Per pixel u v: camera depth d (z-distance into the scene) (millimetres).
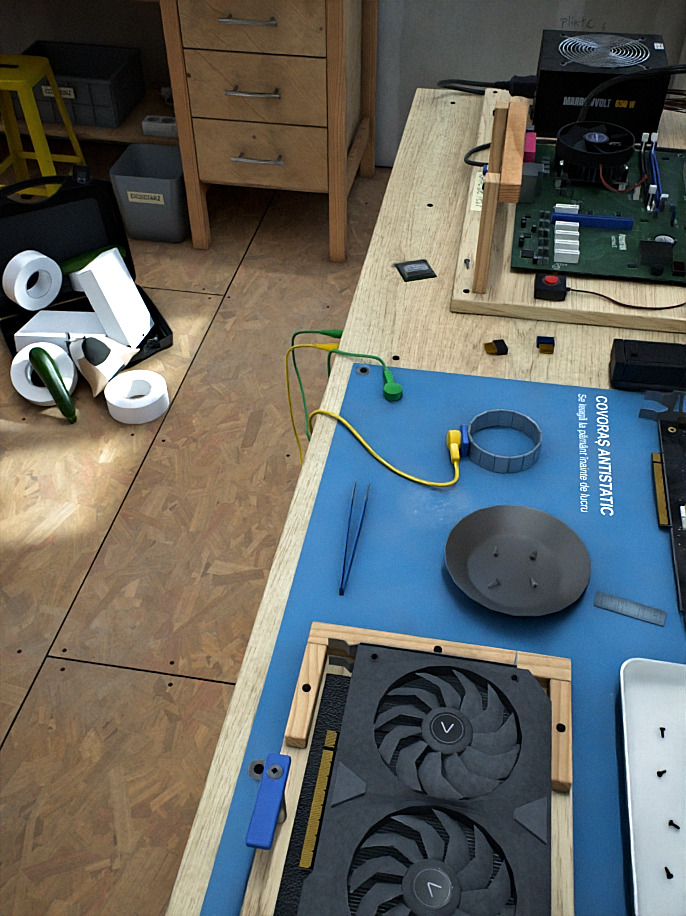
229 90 2381
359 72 2854
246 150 2528
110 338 2300
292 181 2567
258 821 474
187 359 2370
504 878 466
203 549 1891
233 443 2131
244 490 2018
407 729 527
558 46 1210
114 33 3021
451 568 660
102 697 1636
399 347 899
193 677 1667
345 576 672
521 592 662
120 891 1392
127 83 2903
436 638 642
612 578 682
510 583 668
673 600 667
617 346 843
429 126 1279
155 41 3015
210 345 2415
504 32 2806
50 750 1561
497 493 748
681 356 829
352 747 514
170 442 2134
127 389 2236
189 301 2568
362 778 501
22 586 1821
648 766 570
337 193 2567
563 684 580
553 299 925
